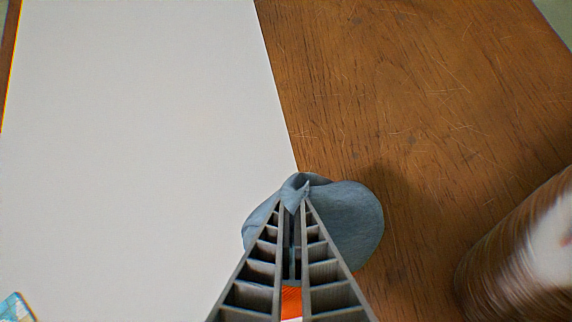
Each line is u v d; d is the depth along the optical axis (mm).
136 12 472
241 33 443
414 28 429
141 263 328
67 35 463
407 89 392
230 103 398
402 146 363
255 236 123
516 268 196
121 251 335
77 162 379
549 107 370
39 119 408
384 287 307
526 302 199
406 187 344
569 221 156
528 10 429
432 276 308
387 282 308
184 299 312
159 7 473
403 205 336
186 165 369
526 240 184
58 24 474
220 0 471
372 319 90
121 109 405
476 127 366
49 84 429
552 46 404
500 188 337
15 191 370
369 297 304
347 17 444
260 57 424
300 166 361
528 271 186
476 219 326
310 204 144
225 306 94
